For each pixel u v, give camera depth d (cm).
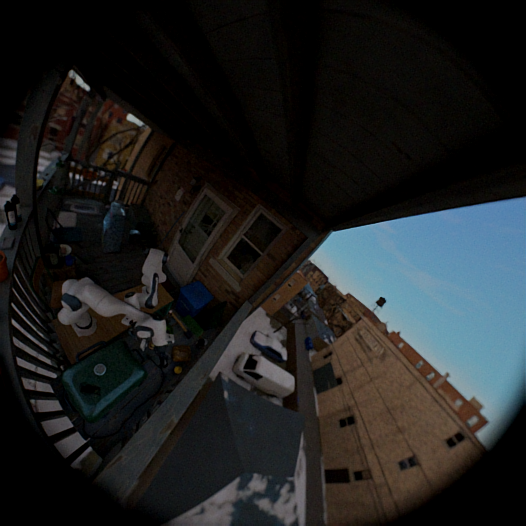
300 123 30.6
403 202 21.8
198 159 170.5
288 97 17.9
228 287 179.8
